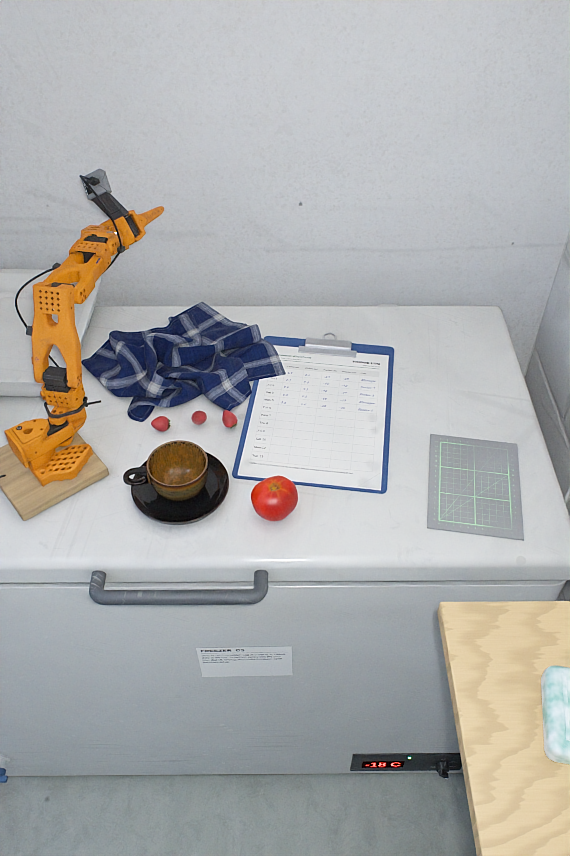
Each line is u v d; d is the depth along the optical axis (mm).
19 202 1354
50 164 1302
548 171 1320
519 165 1312
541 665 784
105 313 1389
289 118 1248
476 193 1349
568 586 1417
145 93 1217
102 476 1115
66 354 1039
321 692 1319
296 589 1077
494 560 1030
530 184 1338
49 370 1063
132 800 1615
